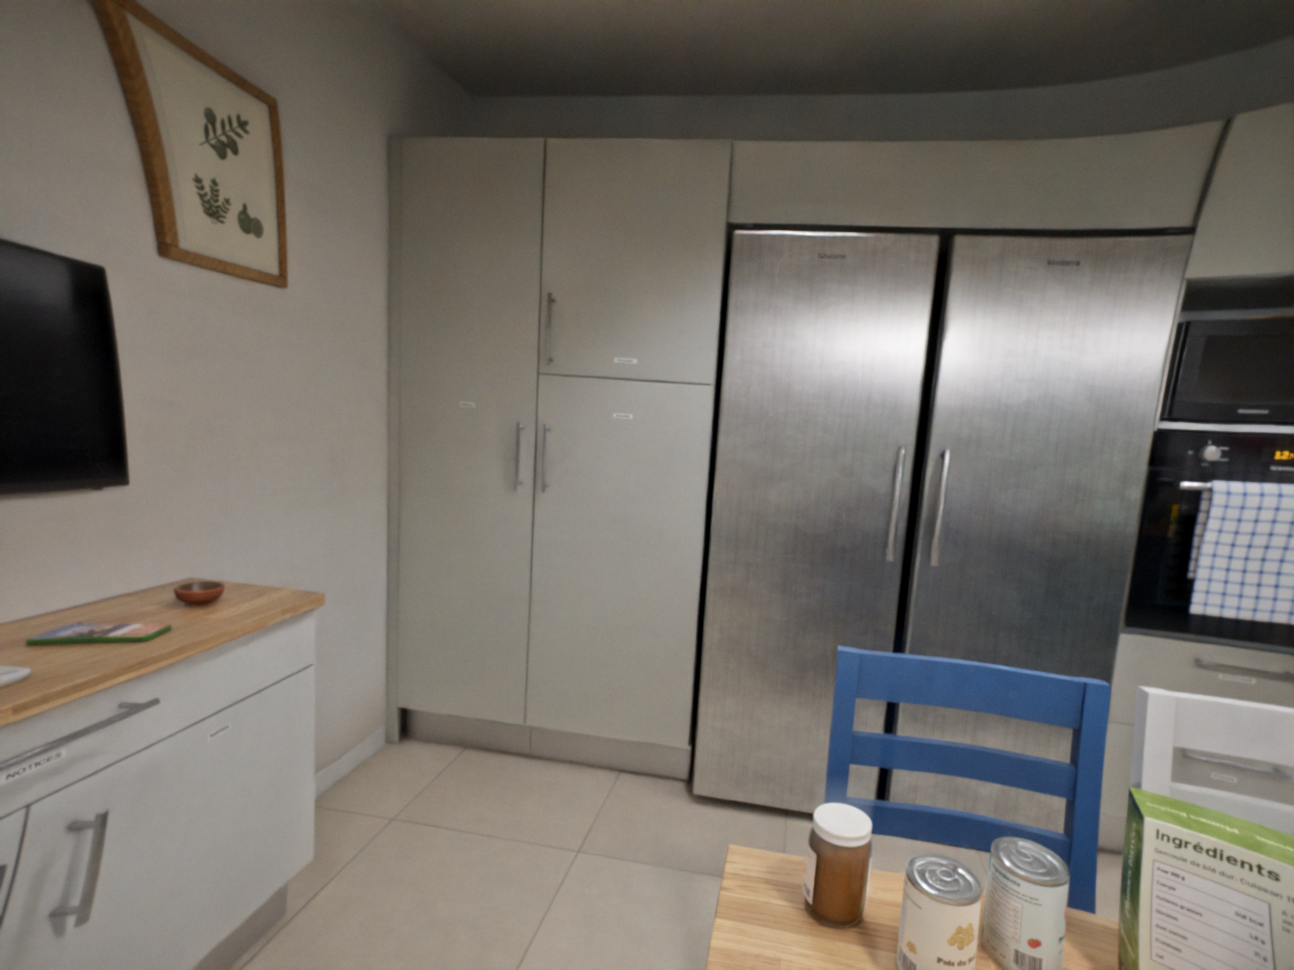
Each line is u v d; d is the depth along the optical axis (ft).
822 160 7.007
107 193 4.999
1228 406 6.722
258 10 6.121
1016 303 6.540
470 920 5.906
